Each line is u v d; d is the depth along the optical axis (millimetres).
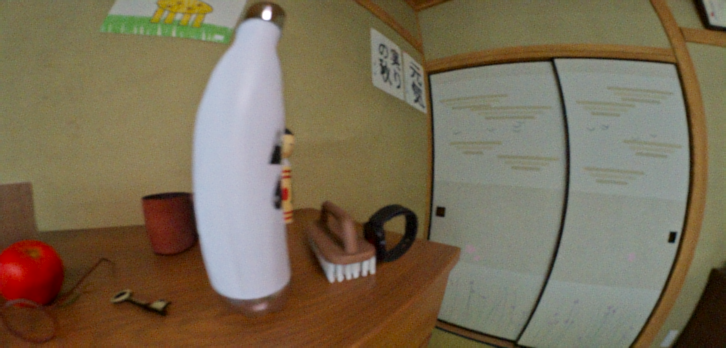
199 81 277
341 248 186
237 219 91
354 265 189
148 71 170
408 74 900
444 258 218
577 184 484
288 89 459
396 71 818
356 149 664
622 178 277
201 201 84
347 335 100
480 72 830
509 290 741
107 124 118
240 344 72
